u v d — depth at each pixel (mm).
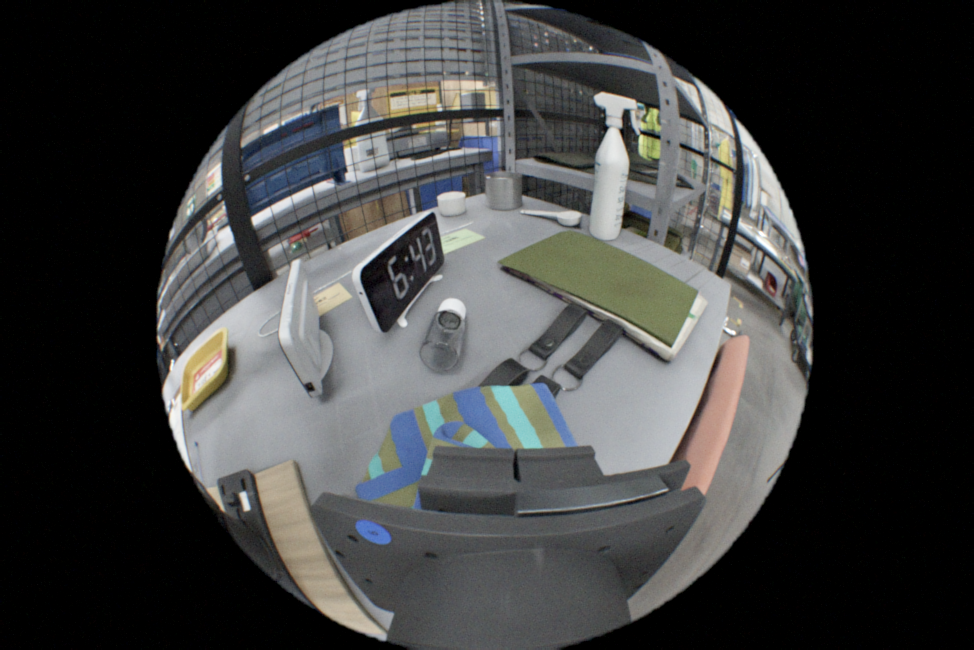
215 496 120
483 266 415
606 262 389
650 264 391
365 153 641
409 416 228
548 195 1093
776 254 1202
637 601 419
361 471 196
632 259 396
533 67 538
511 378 240
